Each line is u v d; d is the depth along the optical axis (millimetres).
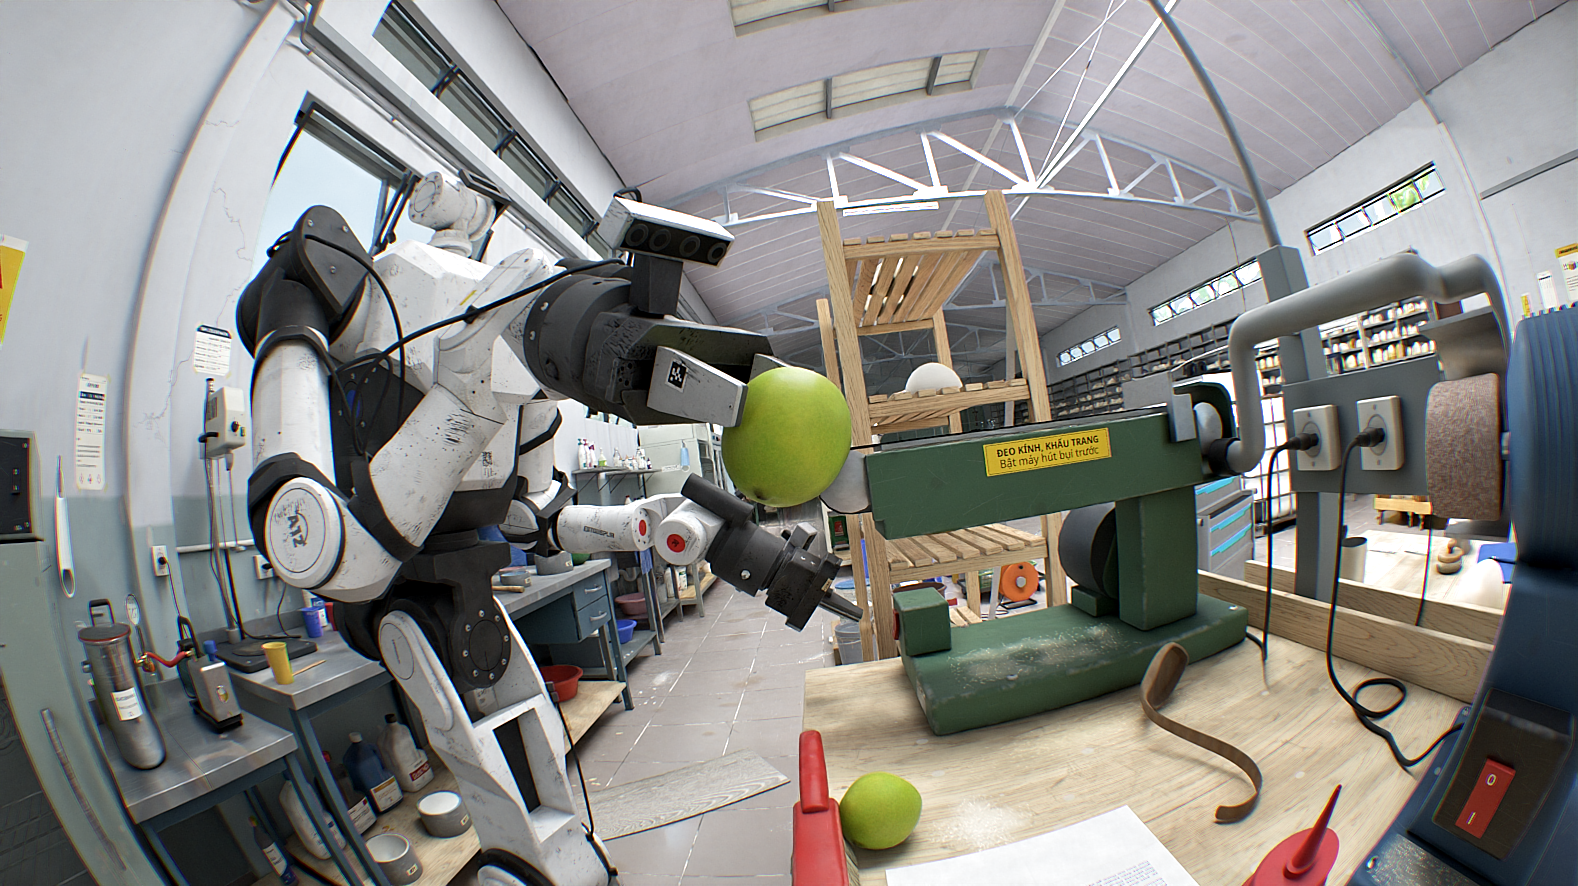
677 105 5397
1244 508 2015
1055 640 735
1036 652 708
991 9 4758
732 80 5266
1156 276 12148
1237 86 4519
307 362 364
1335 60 2153
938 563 1280
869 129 7234
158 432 695
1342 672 374
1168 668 560
